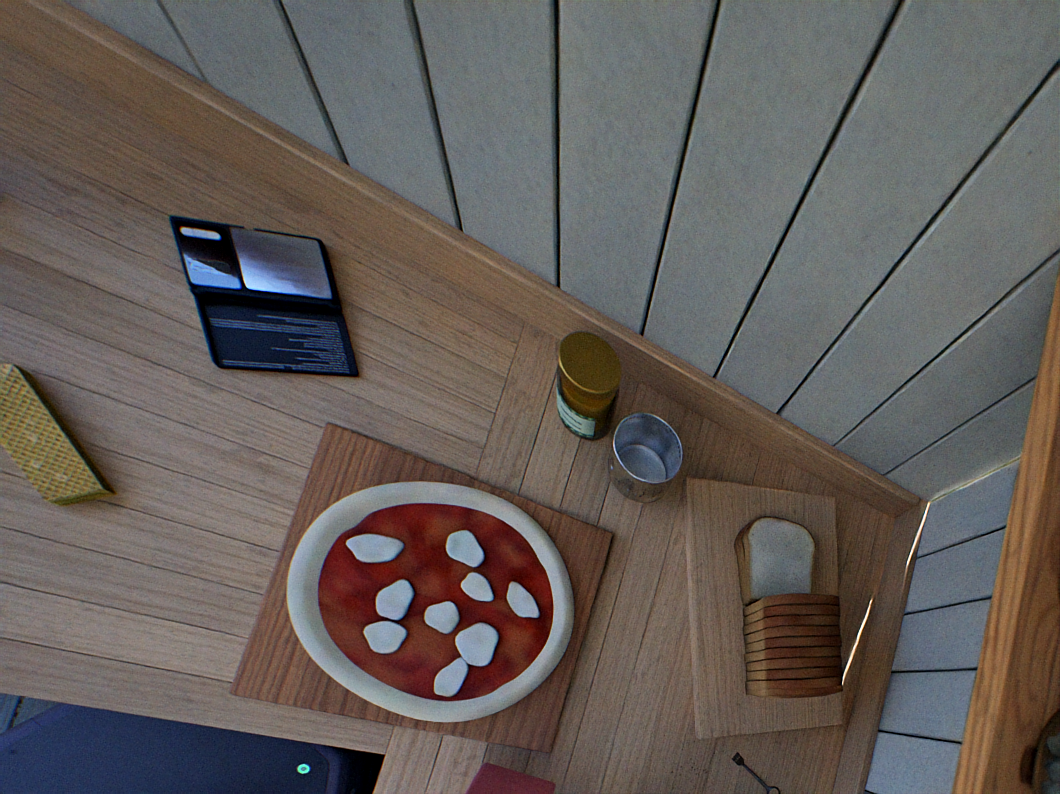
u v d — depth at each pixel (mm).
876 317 430
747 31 273
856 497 710
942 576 632
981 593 561
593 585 543
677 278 440
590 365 458
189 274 402
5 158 366
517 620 504
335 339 451
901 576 690
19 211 369
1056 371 304
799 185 342
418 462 470
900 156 312
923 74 273
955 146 300
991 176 311
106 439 391
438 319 487
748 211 368
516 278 466
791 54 278
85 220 384
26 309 372
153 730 844
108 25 349
